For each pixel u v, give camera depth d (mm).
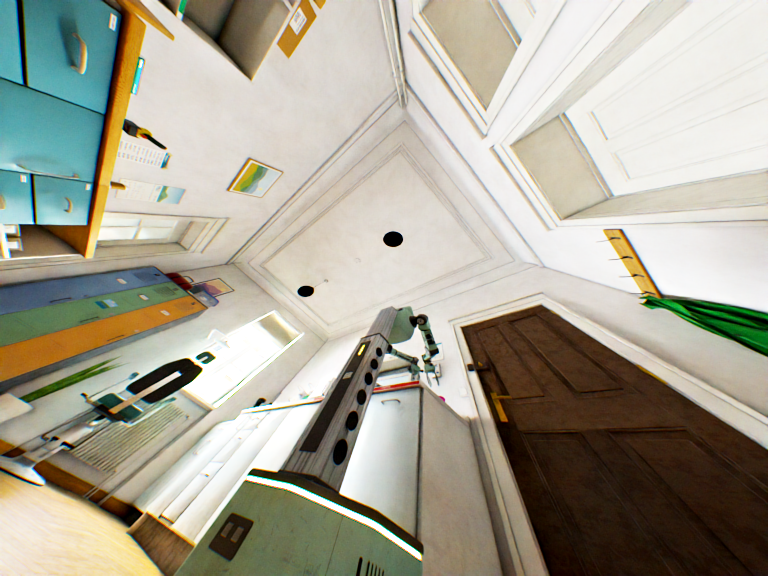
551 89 859
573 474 783
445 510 646
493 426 1080
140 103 1105
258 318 3752
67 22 534
